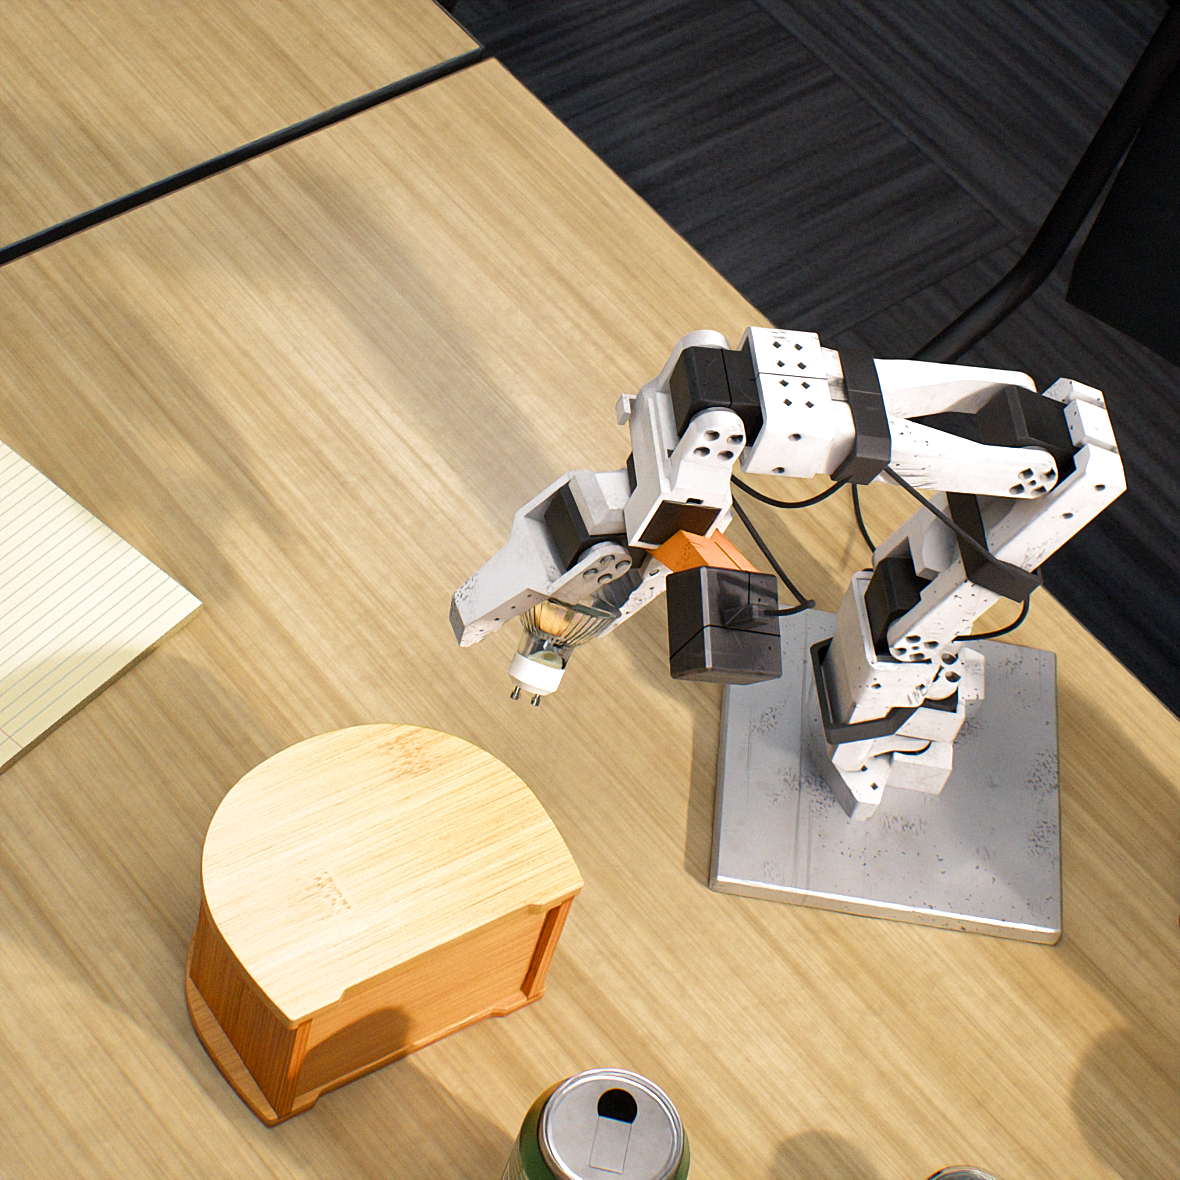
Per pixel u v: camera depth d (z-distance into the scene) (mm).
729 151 2699
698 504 1095
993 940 1262
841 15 2870
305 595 1333
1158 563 2430
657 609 1362
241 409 1405
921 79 2822
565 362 1463
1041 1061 1221
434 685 1309
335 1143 1140
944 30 2882
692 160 2682
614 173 1567
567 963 1218
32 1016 1156
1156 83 1620
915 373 1124
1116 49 2911
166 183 1507
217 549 1342
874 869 1263
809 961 1239
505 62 2733
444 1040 1182
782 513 1417
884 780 1280
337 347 1444
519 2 2798
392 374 1437
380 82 1586
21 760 1242
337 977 1084
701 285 1518
